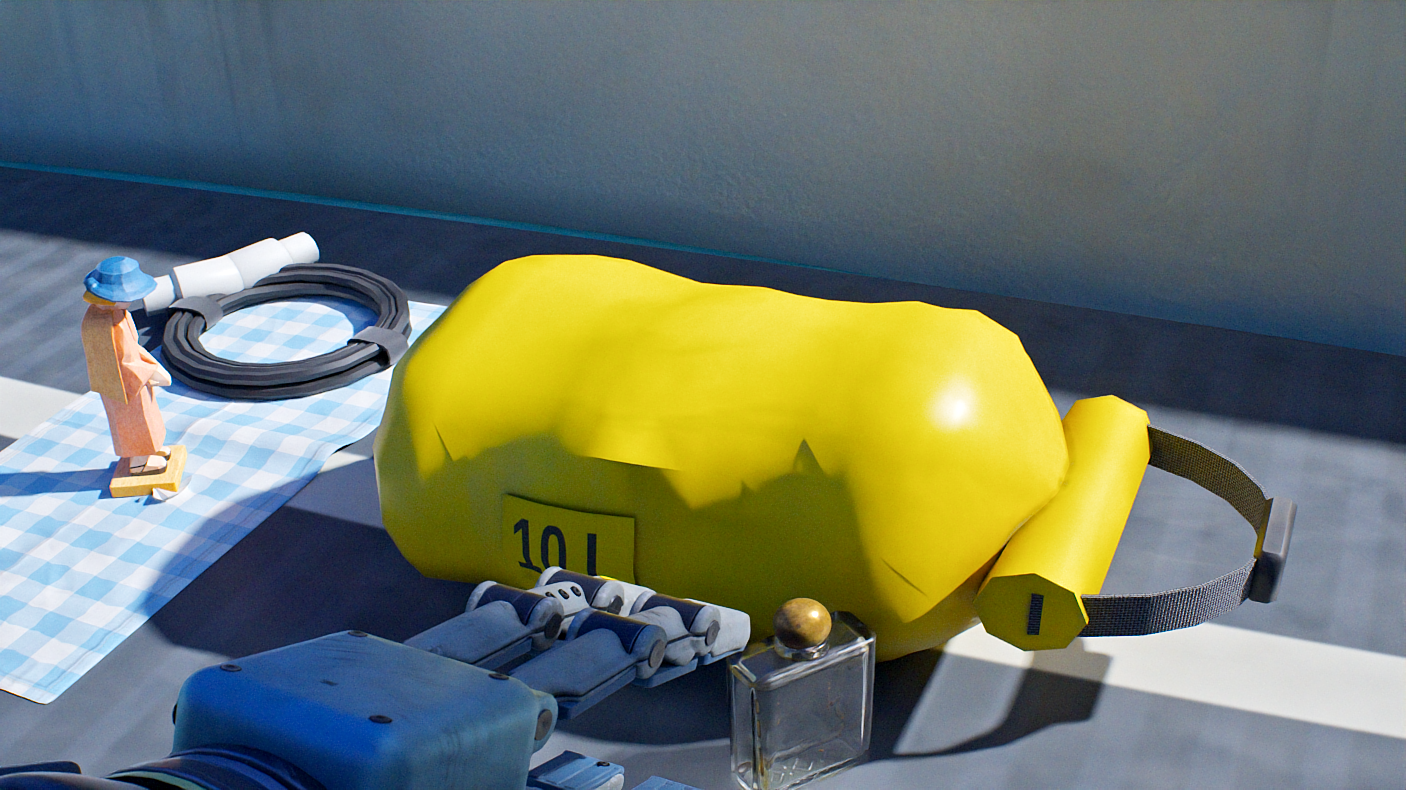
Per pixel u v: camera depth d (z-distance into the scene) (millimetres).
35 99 1282
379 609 642
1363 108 871
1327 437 742
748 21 995
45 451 762
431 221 1015
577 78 1067
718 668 604
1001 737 562
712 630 402
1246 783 532
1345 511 684
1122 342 837
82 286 945
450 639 352
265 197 1067
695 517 551
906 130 996
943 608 546
